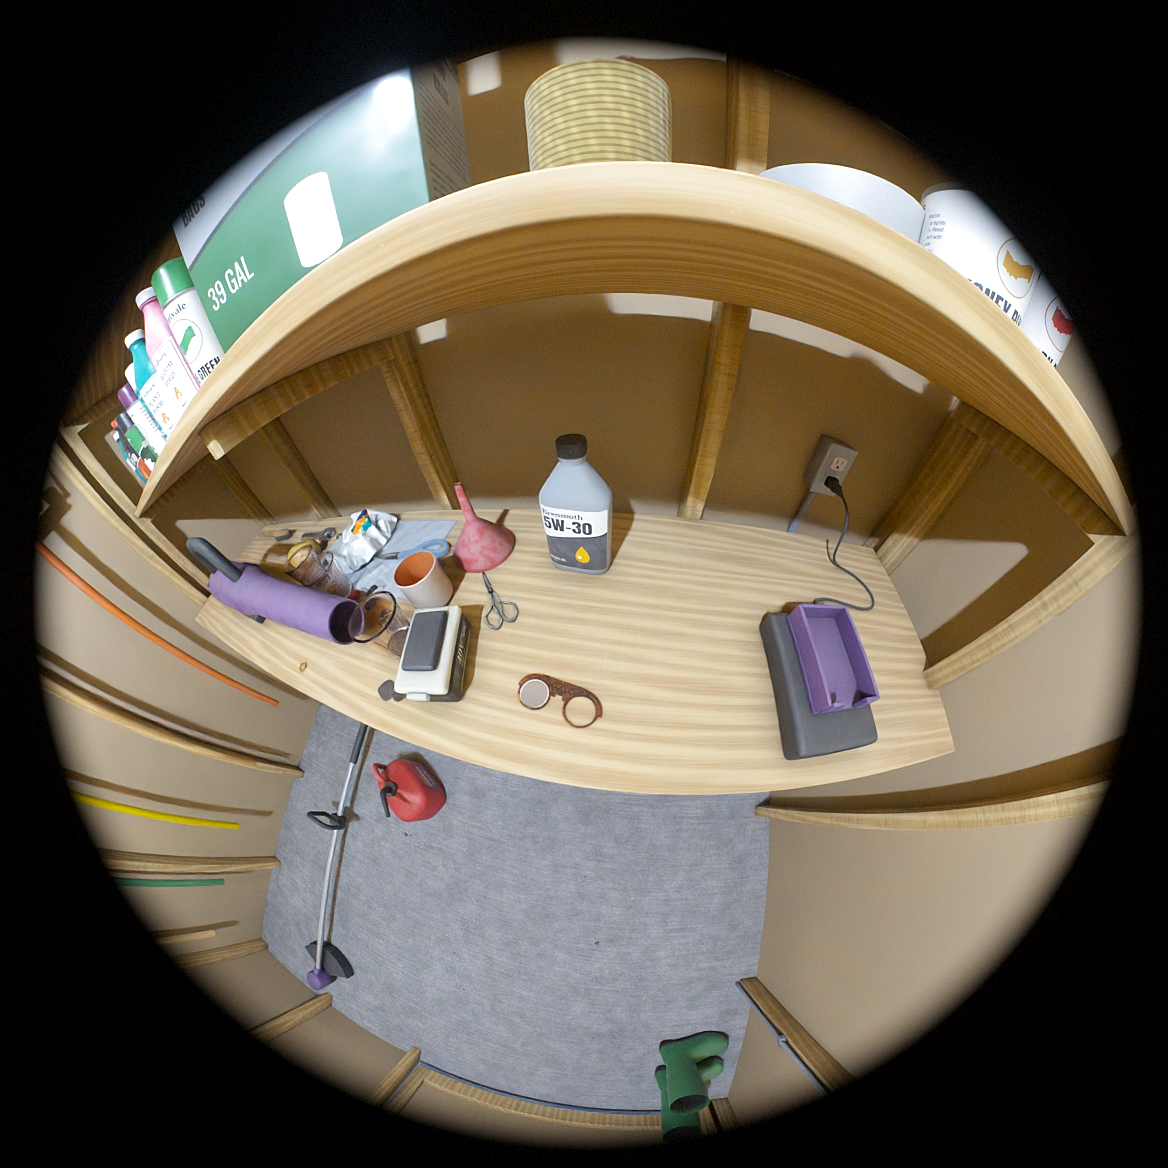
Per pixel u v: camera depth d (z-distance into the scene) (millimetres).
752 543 509
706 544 510
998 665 182
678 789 275
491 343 368
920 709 270
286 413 435
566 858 784
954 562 296
